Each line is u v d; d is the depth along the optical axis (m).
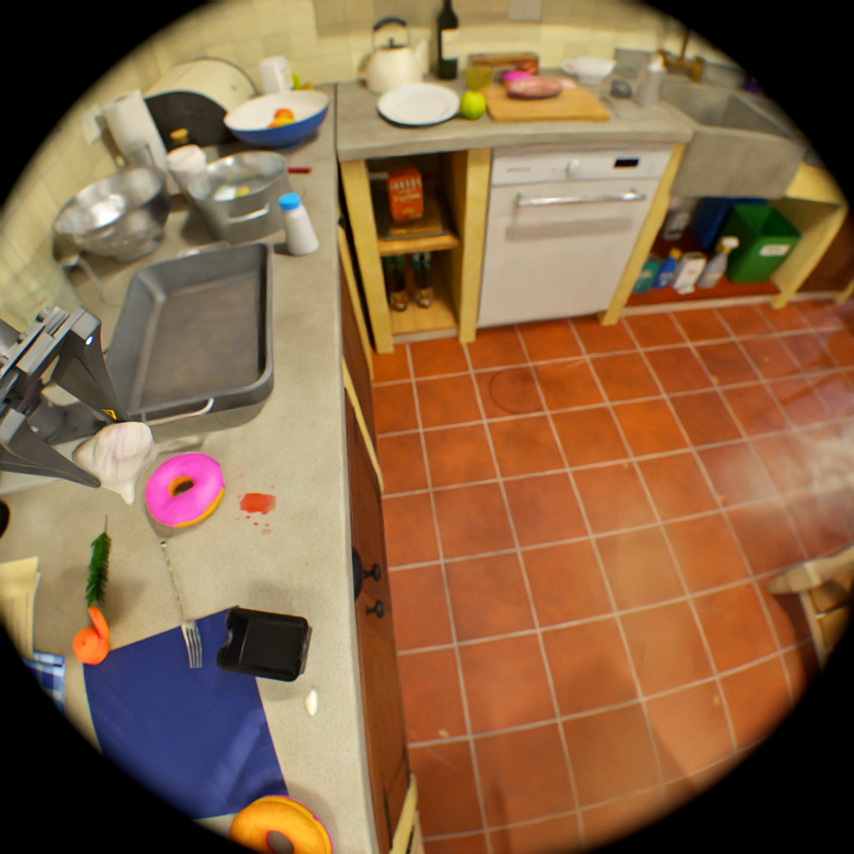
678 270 1.798
